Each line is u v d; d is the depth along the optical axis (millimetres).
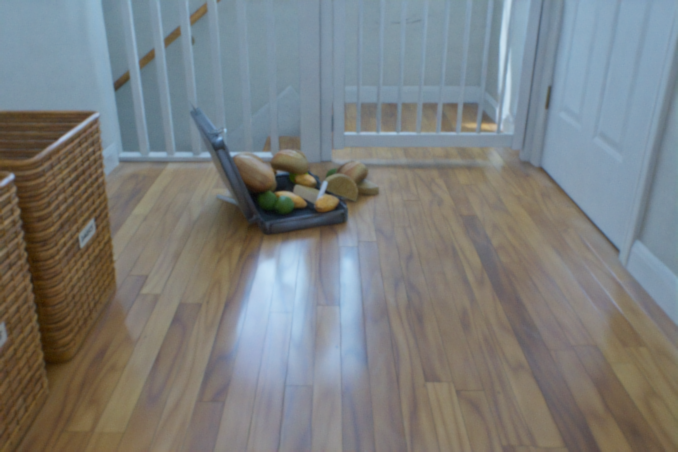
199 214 2029
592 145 1953
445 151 2638
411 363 1312
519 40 2709
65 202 1254
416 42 3314
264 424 1146
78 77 2129
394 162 2506
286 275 1658
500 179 2328
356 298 1551
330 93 2403
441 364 1309
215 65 2367
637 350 1354
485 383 1253
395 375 1276
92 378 1267
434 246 1816
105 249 1490
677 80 1467
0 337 1009
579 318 1469
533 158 2479
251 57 3349
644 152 1601
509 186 2261
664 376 1273
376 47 3326
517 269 1689
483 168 2440
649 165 1569
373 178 2337
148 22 3275
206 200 2139
